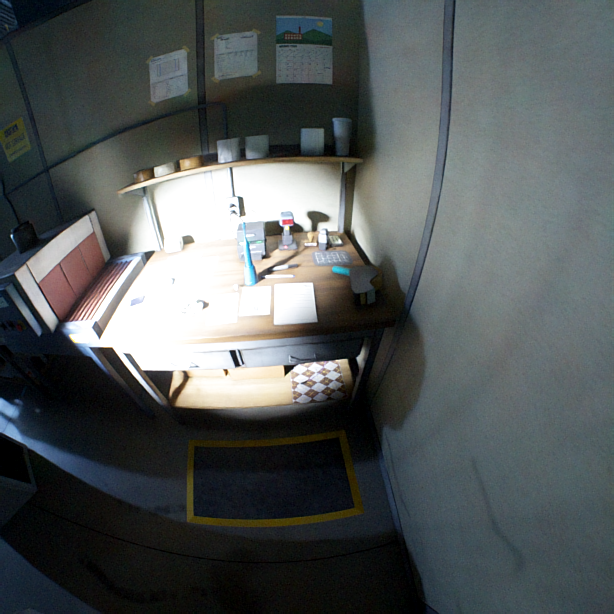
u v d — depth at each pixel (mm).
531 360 298
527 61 141
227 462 1102
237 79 777
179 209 1188
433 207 589
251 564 642
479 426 429
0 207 699
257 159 842
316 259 1104
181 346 799
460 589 259
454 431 528
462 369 525
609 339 138
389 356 1011
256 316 819
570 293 210
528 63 142
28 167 656
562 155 167
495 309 406
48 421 990
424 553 491
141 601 360
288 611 445
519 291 332
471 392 480
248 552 697
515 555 179
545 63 119
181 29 506
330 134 1040
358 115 966
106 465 913
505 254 360
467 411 486
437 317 645
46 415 1021
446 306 597
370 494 964
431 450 633
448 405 575
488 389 418
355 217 1312
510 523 228
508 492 270
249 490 983
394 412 959
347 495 965
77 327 701
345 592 520
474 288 474
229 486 989
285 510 903
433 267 644
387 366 1036
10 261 557
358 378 1105
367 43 606
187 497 900
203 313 829
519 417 307
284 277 997
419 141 568
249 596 495
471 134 356
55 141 650
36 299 563
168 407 1108
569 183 172
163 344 741
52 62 367
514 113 221
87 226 917
